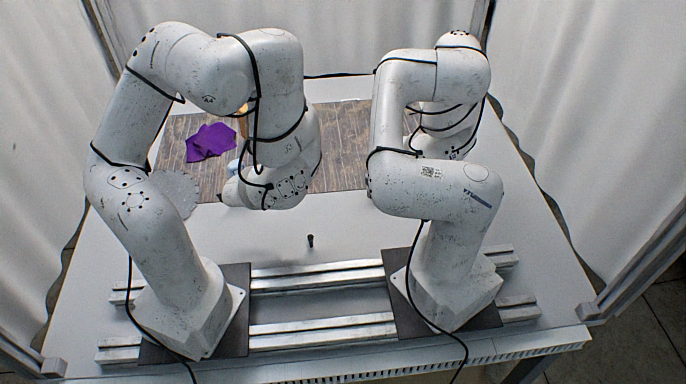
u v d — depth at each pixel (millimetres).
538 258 822
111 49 1077
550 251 833
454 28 1208
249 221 892
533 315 700
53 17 830
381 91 589
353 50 1212
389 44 1206
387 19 1147
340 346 698
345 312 751
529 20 955
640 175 646
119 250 843
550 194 930
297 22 1142
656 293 1758
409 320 690
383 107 572
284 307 758
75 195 885
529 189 947
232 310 698
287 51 504
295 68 523
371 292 778
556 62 853
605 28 682
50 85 820
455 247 581
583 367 1554
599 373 1536
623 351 1590
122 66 1125
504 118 1097
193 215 904
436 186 516
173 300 598
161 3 1050
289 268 767
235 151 1036
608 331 1649
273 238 862
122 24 1081
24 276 712
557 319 734
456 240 570
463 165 530
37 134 769
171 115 1139
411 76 608
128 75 515
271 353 689
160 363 643
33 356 637
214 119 1123
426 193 517
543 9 867
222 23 1109
